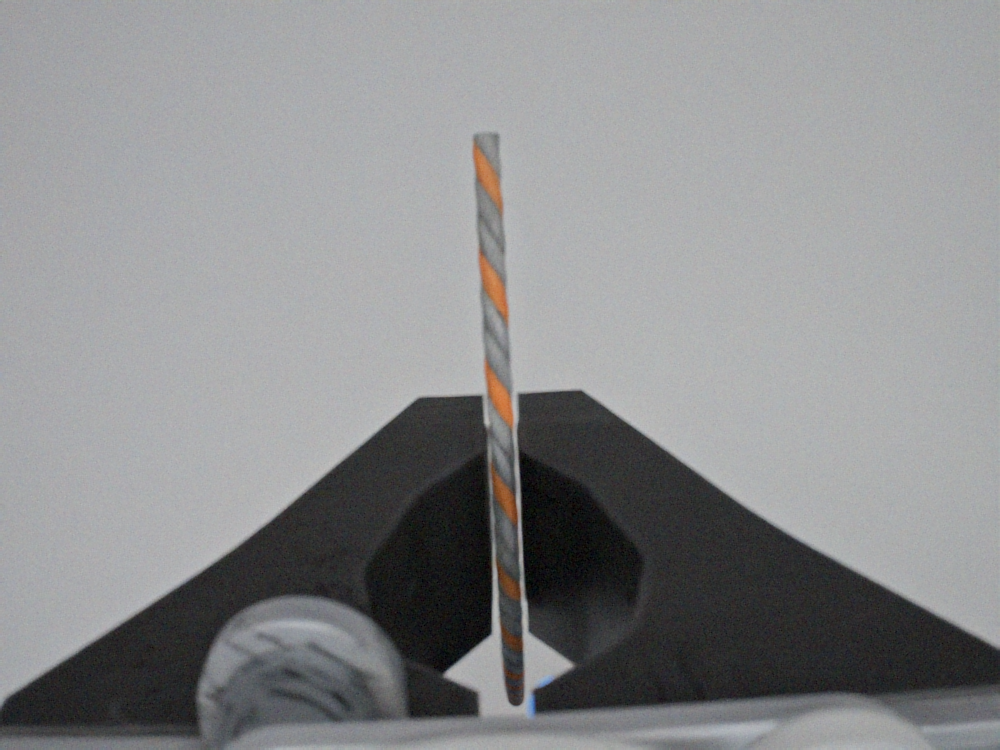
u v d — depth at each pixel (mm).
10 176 545
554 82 550
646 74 550
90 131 549
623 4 558
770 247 532
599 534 150
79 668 119
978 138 541
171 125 548
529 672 495
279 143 546
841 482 510
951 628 118
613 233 534
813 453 512
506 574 182
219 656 102
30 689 115
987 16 555
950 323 523
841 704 88
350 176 542
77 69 556
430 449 165
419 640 155
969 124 543
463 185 540
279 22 558
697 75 549
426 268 532
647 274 530
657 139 543
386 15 558
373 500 152
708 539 138
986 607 497
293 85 551
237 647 102
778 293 527
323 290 531
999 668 111
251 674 99
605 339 524
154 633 125
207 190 541
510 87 549
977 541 503
